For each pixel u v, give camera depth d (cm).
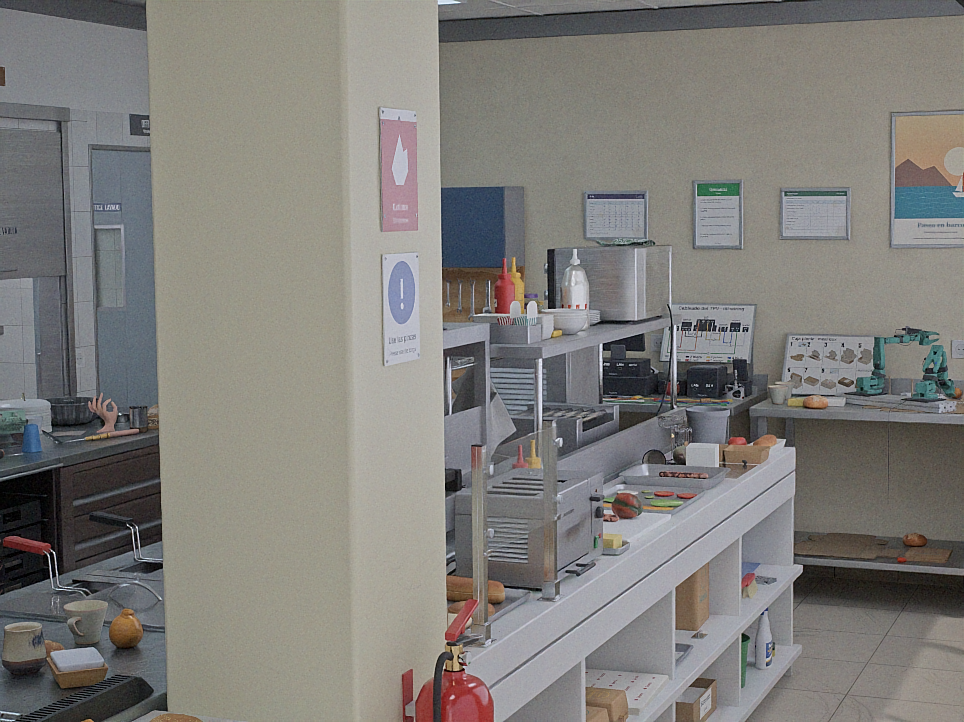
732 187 803.3
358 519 291.4
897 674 637.6
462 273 857.4
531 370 621.5
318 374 289.9
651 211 820.3
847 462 794.9
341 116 283.7
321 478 291.5
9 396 892.0
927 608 740.3
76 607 353.1
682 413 641.3
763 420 741.2
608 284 592.8
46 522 611.4
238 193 292.6
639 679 476.7
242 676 301.5
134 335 853.7
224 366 296.9
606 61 822.0
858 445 792.2
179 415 301.5
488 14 826.3
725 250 808.0
